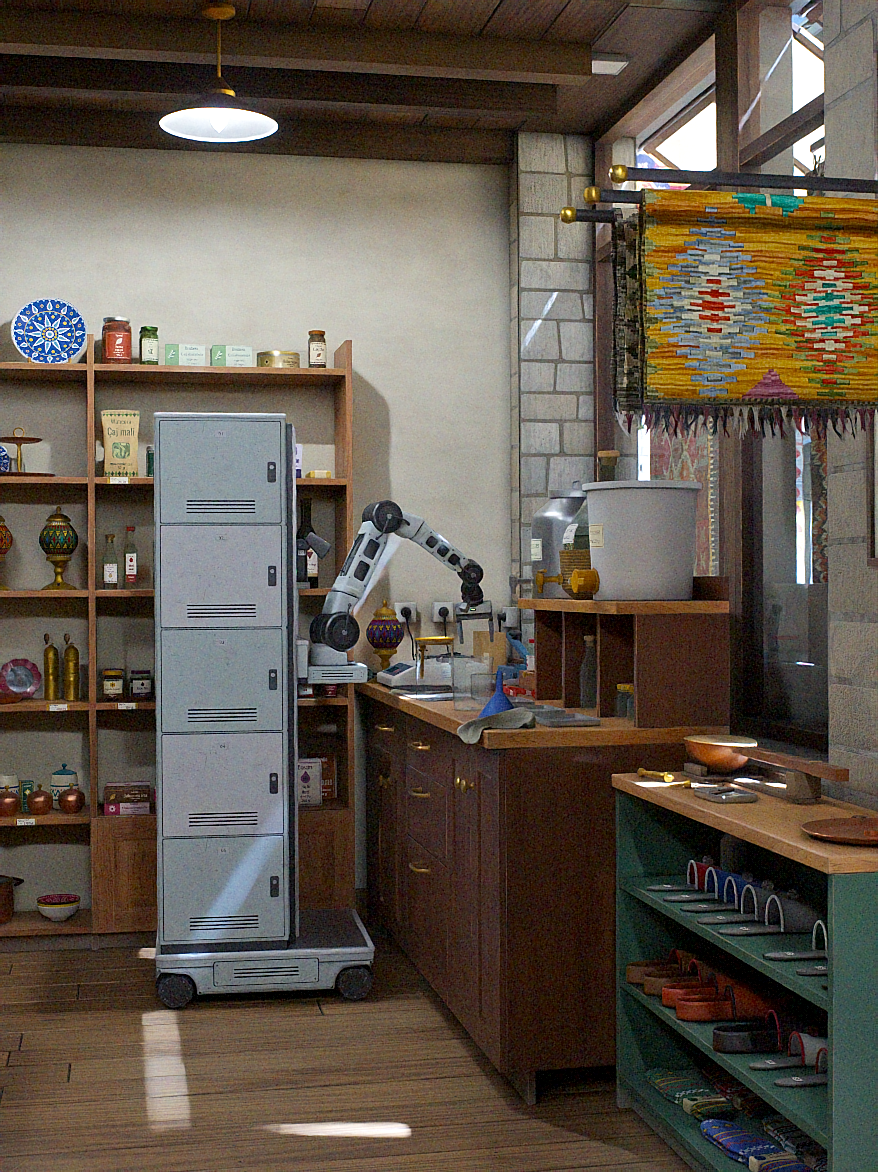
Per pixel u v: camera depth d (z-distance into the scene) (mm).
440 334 5838
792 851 2688
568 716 3988
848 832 2762
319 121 5651
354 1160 3346
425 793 4500
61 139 5492
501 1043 3686
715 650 3785
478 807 3900
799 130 4096
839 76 3178
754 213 2620
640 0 4214
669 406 2592
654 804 3680
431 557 5834
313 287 5744
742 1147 3111
